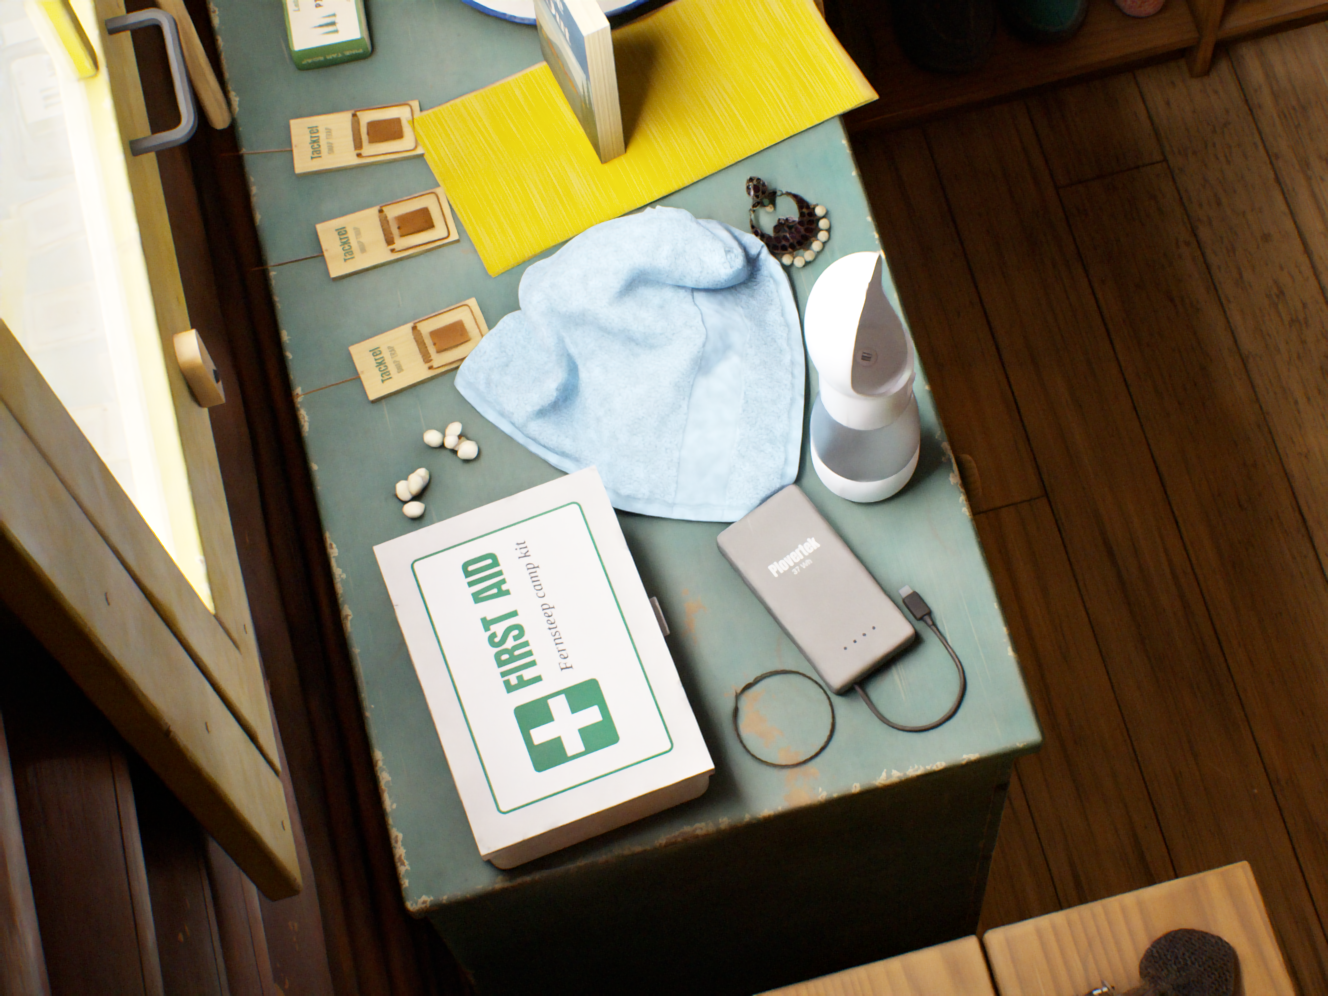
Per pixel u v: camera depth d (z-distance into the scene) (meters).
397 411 1.840
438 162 1.908
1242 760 2.681
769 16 1.942
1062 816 2.670
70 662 0.969
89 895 1.007
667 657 1.689
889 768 1.720
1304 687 2.707
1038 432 2.834
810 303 1.585
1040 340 2.876
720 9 1.948
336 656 2.090
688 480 1.792
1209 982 1.736
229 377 1.838
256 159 1.925
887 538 1.782
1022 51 2.915
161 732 1.062
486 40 1.953
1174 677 2.719
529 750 1.670
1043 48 2.915
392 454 1.827
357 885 1.838
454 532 1.731
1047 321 2.884
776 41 1.934
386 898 2.006
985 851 2.075
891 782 1.719
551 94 1.929
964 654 1.747
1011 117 2.985
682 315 1.803
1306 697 2.703
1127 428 2.830
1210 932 1.756
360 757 2.058
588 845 1.712
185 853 1.208
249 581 1.748
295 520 1.989
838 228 1.875
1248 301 2.879
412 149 1.911
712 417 1.795
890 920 2.167
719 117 1.912
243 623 1.357
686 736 1.668
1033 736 1.723
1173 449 2.817
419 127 1.919
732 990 2.262
